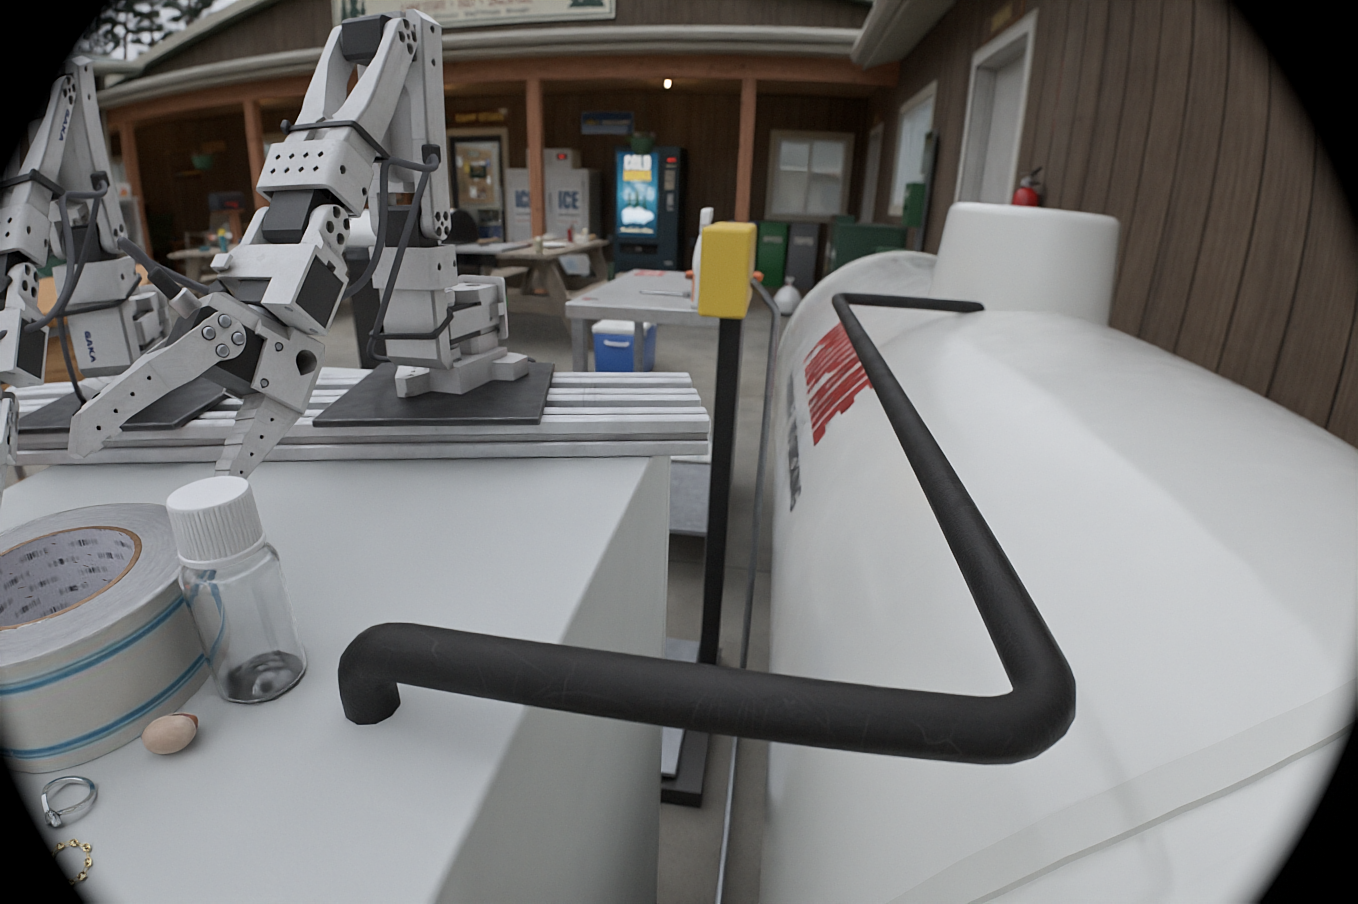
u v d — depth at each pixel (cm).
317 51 644.3
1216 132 139.3
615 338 418.5
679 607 197.2
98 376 43.3
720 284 100.9
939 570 51.1
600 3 841.0
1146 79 171.9
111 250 40.4
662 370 463.1
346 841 18.4
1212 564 34.8
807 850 44.2
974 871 29.5
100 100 706.9
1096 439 52.9
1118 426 53.6
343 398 47.1
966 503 32.7
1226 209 137.4
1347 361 98.3
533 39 613.4
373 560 33.3
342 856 17.9
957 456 63.2
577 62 655.1
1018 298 100.2
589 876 43.4
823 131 866.9
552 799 32.5
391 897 16.8
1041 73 255.3
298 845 18.0
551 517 38.4
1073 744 31.1
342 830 18.7
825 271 647.2
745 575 215.0
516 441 46.5
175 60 956.6
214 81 684.6
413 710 23.7
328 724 22.7
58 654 18.2
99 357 42.2
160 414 43.0
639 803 66.0
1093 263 96.7
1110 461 49.1
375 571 32.4
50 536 24.7
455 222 363.9
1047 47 248.5
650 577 59.5
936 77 451.1
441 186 41.6
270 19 912.0
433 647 21.3
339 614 28.9
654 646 66.6
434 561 33.5
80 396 44.8
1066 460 52.2
